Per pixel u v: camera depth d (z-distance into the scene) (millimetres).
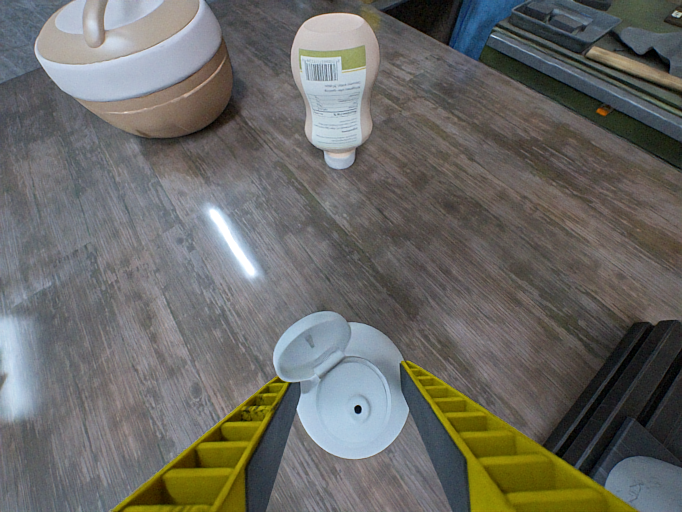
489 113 412
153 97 308
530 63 593
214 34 331
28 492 218
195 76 322
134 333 277
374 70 243
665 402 197
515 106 417
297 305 284
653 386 202
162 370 259
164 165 389
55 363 266
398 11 1277
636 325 253
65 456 229
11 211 362
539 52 581
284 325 275
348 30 213
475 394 239
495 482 52
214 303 289
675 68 503
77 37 270
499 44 621
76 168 395
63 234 340
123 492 216
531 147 375
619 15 629
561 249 301
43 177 389
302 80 245
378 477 214
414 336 264
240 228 332
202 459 62
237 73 492
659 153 522
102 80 277
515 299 277
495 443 61
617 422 192
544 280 285
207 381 253
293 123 419
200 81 331
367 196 347
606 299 272
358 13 582
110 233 337
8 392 255
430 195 343
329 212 338
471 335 262
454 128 399
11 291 305
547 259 296
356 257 307
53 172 393
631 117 525
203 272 306
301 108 436
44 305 295
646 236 303
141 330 278
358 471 217
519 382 241
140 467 224
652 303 268
